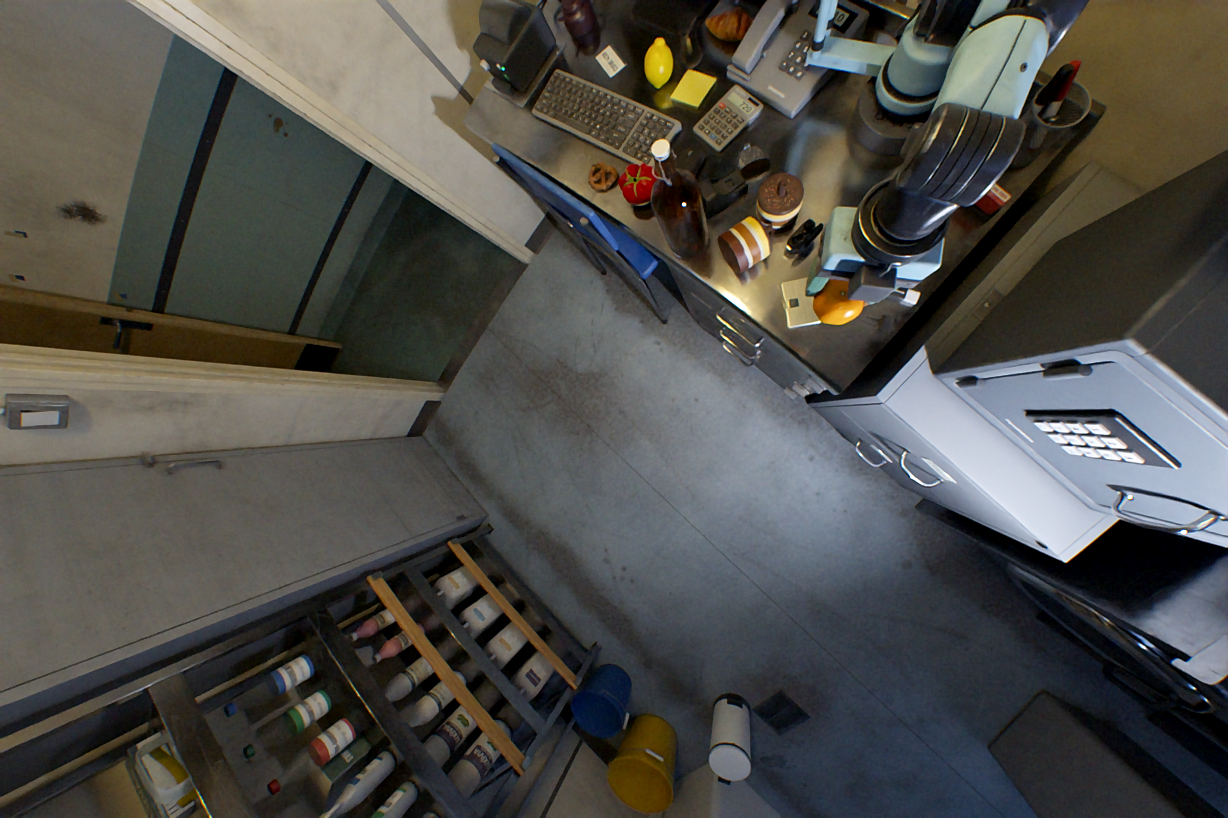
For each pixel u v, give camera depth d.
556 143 0.807
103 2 0.831
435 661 1.098
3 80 0.789
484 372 1.818
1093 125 0.462
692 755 1.547
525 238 1.562
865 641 1.281
